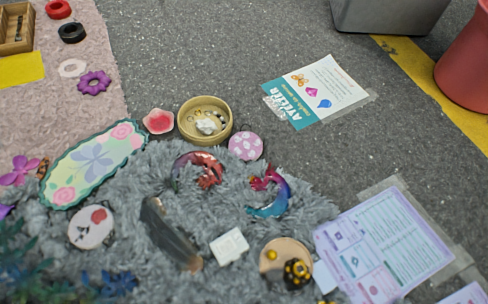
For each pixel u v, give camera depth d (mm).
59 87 923
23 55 997
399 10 1046
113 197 724
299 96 956
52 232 668
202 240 670
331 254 677
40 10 1135
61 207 694
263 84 979
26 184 728
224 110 901
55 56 1002
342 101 952
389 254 696
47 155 793
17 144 810
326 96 961
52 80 944
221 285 622
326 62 1047
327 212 716
